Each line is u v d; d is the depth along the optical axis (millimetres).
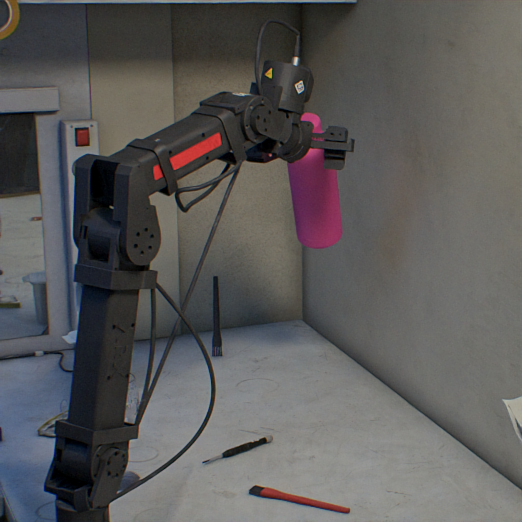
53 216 2088
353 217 2105
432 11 1776
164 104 2125
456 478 1719
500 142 1648
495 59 1636
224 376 2066
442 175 1804
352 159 2083
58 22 2008
